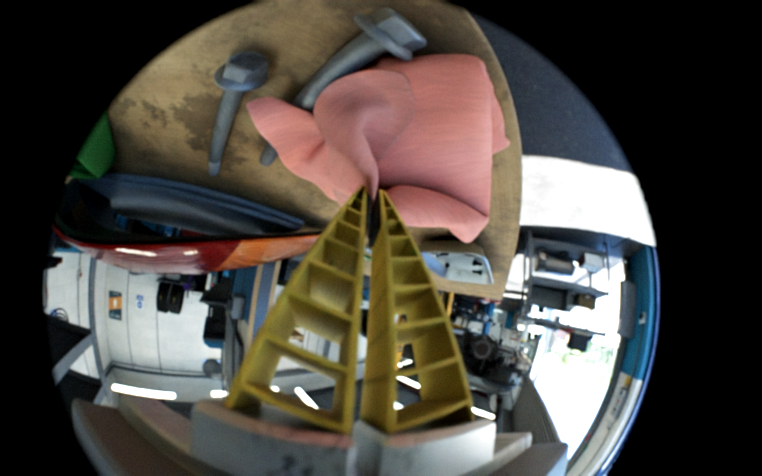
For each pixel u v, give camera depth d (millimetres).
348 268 51
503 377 2033
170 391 2270
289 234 194
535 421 1555
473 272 274
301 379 4926
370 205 64
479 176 77
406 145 65
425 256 260
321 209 205
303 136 75
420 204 82
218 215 201
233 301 584
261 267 530
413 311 52
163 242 81
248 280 610
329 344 4839
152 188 92
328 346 4830
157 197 113
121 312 1430
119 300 1382
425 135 55
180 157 77
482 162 61
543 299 1014
